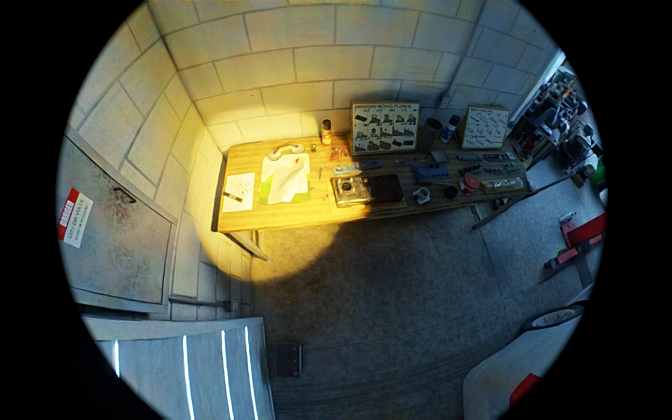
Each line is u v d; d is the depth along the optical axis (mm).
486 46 849
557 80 1583
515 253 1841
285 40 813
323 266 1820
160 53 651
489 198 1159
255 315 1596
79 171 286
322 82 1049
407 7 704
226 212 1096
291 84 1035
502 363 932
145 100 610
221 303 1059
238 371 959
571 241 1830
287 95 1092
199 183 1066
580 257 1727
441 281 1742
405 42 868
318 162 1266
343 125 1353
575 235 1765
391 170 1244
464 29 777
